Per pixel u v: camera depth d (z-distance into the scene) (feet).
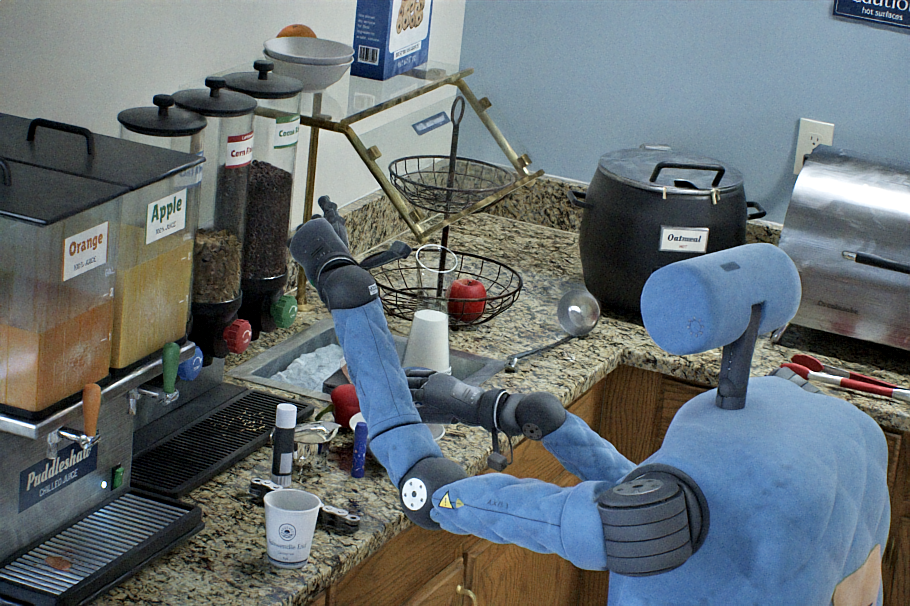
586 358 14.853
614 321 15.562
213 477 12.571
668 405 15.136
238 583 11.421
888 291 15.061
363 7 13.873
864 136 16.381
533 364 14.659
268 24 14.659
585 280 15.898
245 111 12.289
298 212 15.581
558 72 17.146
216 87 12.339
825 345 15.530
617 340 15.222
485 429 12.249
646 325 10.428
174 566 11.522
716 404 10.600
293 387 13.876
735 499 10.022
